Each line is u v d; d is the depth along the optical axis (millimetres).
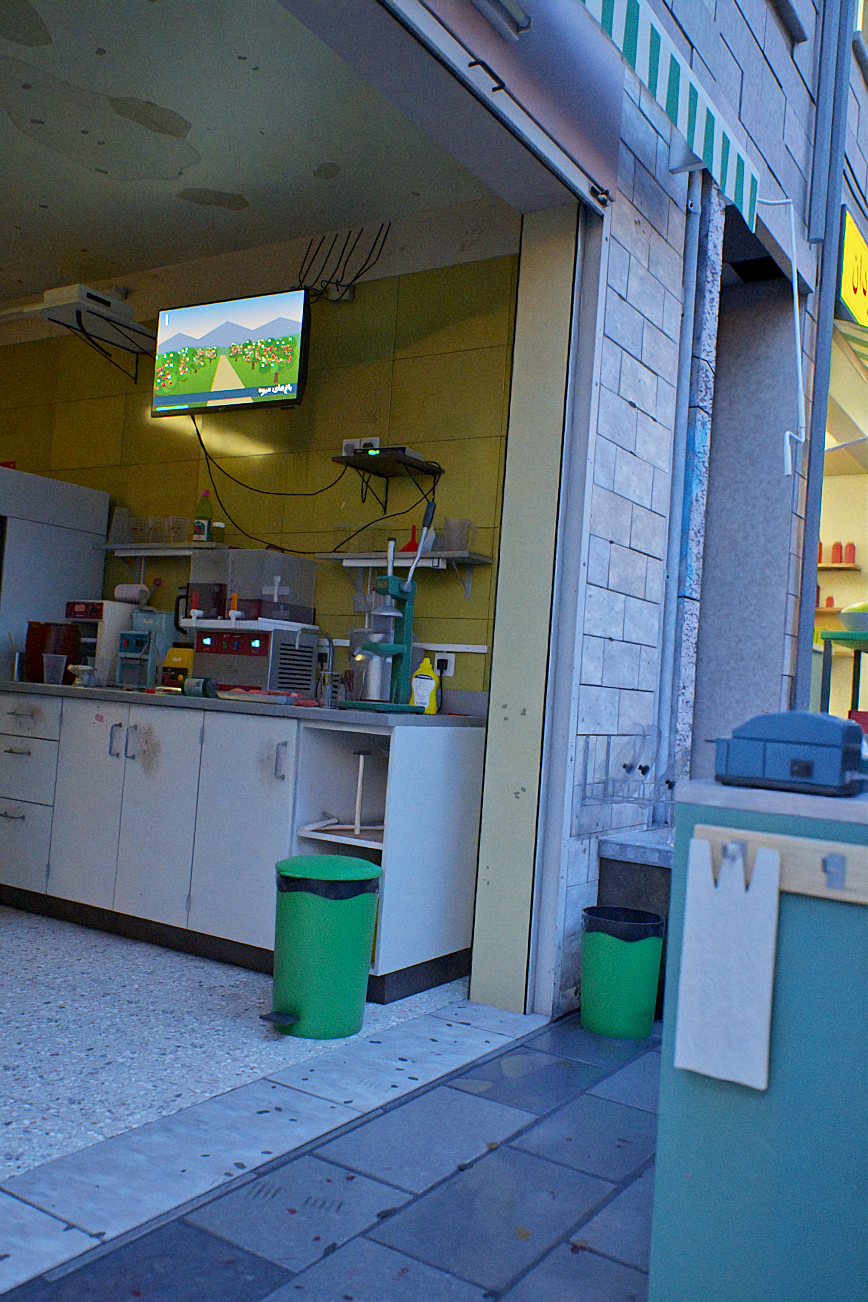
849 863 1376
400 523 4096
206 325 4182
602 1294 1825
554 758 3422
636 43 2999
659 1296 1487
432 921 3566
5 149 3901
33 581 4628
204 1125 2385
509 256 3916
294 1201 2069
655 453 3842
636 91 3573
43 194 4245
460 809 3687
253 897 3584
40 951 3721
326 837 3475
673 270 3913
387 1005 3363
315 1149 2307
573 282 3450
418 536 4048
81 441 5131
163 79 3363
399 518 4100
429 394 4065
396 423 4140
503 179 3343
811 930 1410
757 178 3944
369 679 3711
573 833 3398
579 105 3200
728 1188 1446
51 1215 1964
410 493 4081
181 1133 2336
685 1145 1481
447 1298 1778
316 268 4410
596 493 3445
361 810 3836
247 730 3649
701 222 4234
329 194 4055
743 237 5005
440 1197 2125
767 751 1473
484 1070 2851
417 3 2507
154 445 4860
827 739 1430
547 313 3494
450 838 3640
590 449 3394
